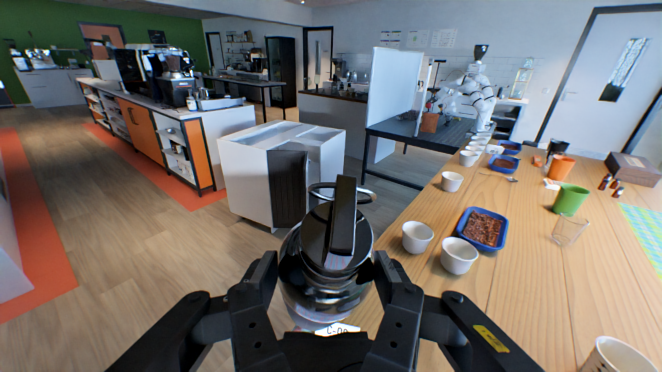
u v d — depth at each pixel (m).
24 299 1.528
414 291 0.109
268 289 0.131
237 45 8.205
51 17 6.282
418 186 2.581
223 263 1.839
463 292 0.576
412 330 0.081
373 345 0.075
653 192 1.067
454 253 0.668
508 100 3.826
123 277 1.698
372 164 3.626
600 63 3.515
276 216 2.014
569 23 3.496
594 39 3.473
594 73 3.583
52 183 2.830
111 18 7.140
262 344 0.075
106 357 1.256
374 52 2.351
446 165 1.266
